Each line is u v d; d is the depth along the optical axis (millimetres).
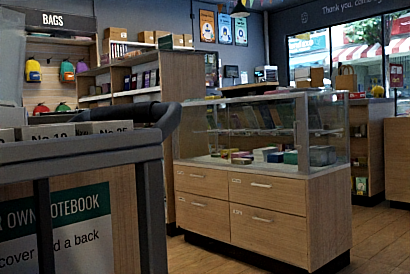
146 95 3452
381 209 3352
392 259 2297
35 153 314
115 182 913
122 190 926
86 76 4172
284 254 2063
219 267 2338
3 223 743
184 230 2860
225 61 8288
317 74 3889
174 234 2979
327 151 2183
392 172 3322
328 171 2055
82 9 6031
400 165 3266
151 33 6652
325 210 2035
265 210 2147
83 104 4150
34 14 5197
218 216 2461
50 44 5649
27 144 310
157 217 400
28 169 310
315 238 1967
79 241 851
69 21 5535
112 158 362
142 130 388
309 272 1946
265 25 9154
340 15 7834
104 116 623
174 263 2444
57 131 356
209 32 7943
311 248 1941
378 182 3497
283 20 8939
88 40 5754
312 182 1944
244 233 2289
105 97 3614
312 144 3936
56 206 815
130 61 3263
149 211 393
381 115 3536
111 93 3495
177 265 2409
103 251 891
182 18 7446
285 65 8990
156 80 3142
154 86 3140
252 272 2238
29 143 311
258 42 9066
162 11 7112
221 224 2444
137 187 404
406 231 2762
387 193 3368
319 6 8190
